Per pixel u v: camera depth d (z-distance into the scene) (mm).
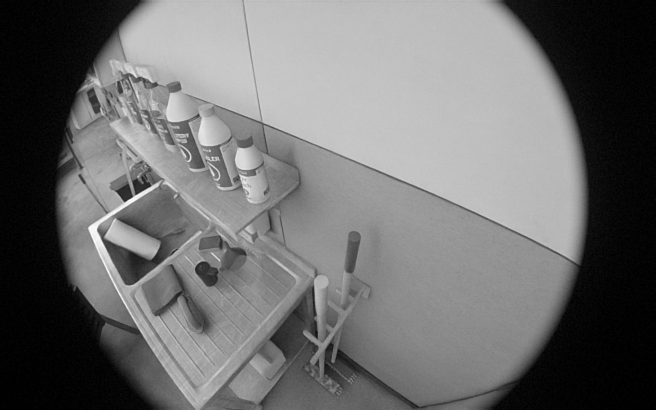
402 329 751
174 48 651
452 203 388
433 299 560
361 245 623
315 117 469
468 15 230
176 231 1415
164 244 1376
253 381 1210
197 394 633
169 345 739
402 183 428
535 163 271
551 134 240
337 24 332
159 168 678
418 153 374
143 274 1208
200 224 1330
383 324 817
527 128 257
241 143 462
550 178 266
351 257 514
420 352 769
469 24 235
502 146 288
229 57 523
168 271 903
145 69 561
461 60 264
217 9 456
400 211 469
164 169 674
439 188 386
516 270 370
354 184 508
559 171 254
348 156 473
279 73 460
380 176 451
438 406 928
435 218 425
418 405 1171
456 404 783
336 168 515
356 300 717
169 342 746
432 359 745
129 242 1155
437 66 285
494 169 311
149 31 691
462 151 328
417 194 420
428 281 535
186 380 660
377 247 584
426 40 275
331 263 795
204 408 626
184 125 557
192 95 743
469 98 283
